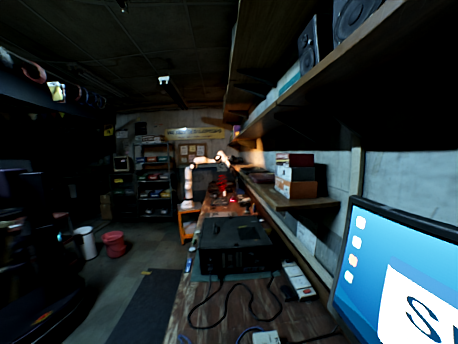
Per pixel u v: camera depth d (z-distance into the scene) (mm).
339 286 325
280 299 666
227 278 830
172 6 991
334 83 307
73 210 3769
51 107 1848
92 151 5912
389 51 189
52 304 1042
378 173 404
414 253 186
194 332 514
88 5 965
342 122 407
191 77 2316
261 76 1178
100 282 1518
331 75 272
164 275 1763
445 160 265
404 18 147
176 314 590
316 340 469
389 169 368
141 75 2056
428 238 173
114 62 1609
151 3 954
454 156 257
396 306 208
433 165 278
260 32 724
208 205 2129
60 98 1391
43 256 999
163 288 1550
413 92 304
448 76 265
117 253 2016
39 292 1144
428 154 284
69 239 1560
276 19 626
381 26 152
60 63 1509
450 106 261
